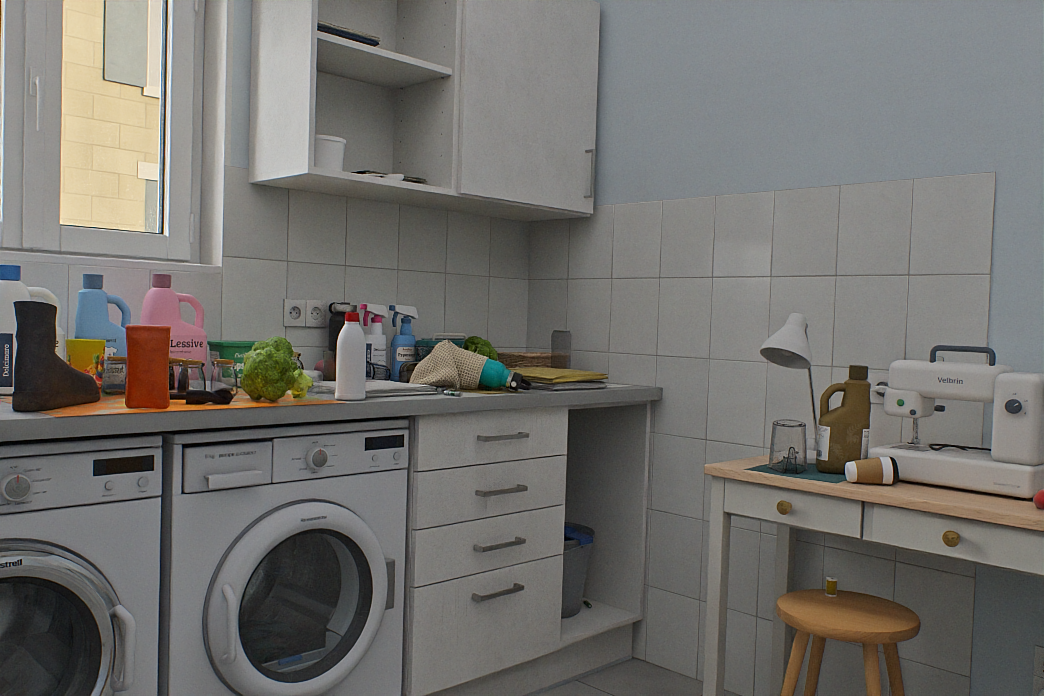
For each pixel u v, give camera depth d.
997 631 2.231
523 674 2.655
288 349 2.026
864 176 2.466
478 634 2.439
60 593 1.685
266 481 1.995
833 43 2.528
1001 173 2.223
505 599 2.504
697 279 2.841
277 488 2.019
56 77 2.309
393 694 2.274
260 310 2.611
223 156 2.517
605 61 3.108
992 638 2.239
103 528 1.758
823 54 2.549
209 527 1.911
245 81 2.550
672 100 2.912
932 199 2.335
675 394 2.901
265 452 1.990
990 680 2.242
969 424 2.272
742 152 2.732
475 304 3.188
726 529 2.318
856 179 2.482
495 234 3.240
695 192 2.851
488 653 2.468
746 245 2.718
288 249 2.665
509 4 2.783
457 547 2.372
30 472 1.659
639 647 3.004
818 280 2.556
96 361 1.981
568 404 2.610
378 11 2.822
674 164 2.907
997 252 2.229
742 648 2.730
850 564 2.491
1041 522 1.771
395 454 2.233
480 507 2.422
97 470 1.741
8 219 2.247
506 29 2.779
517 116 2.829
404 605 2.305
